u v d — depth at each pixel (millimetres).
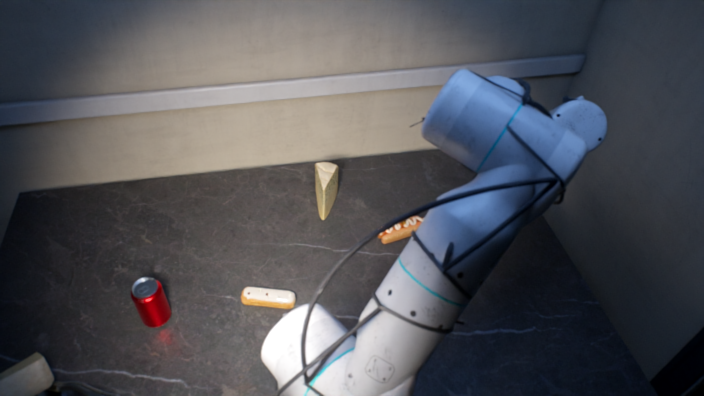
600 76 1593
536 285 1313
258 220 1431
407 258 620
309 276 1302
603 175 1640
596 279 1745
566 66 1649
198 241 1368
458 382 1118
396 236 1376
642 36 1408
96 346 1142
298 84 1471
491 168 597
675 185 1366
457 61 1566
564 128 589
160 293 1120
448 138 603
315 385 659
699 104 1262
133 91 1394
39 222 1392
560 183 562
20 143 1427
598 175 1664
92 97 1363
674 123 1342
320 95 1515
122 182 1516
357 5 1367
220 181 1536
